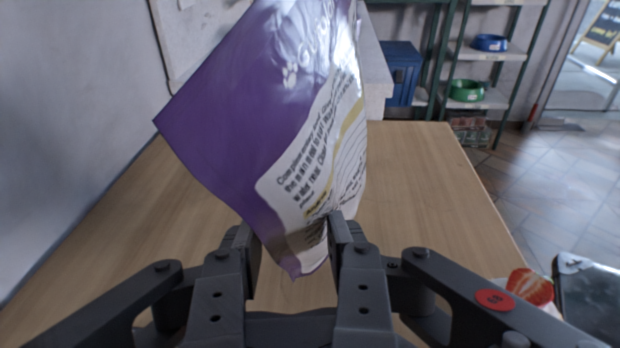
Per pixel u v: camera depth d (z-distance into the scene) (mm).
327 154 124
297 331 75
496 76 1936
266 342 72
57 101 359
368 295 77
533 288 212
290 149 103
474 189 412
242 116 82
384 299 76
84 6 391
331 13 112
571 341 66
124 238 357
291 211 114
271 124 88
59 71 360
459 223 364
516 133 2119
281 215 115
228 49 69
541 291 208
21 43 313
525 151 1942
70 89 377
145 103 532
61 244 351
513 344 67
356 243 111
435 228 359
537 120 2162
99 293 301
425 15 1810
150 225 372
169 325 102
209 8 725
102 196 439
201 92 66
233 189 90
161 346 97
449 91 1770
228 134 79
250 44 75
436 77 1718
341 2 122
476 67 1950
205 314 73
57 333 76
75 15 378
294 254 162
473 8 1765
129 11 479
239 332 67
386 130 541
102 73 429
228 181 86
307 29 97
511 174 1759
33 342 73
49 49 346
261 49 81
